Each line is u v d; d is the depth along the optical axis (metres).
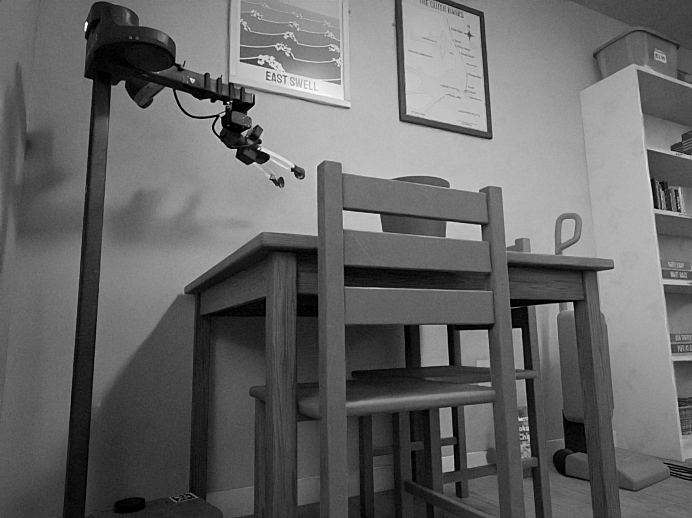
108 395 1.493
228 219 1.742
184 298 1.635
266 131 1.859
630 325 2.398
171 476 1.536
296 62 1.949
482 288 1.074
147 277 1.594
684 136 2.851
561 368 2.069
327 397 0.778
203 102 1.767
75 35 1.609
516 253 1.081
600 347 1.198
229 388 1.655
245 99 1.438
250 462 1.648
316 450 1.756
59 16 1.596
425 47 2.264
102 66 1.206
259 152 1.542
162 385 1.564
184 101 1.737
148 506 1.223
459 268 0.944
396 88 2.168
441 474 1.275
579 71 2.769
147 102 1.417
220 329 1.671
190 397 1.596
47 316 1.454
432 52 2.279
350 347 1.877
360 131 2.049
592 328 1.196
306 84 1.953
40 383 1.421
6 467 1.357
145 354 1.556
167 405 1.562
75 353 1.120
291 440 0.826
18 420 1.385
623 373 2.417
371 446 1.595
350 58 2.083
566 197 2.557
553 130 2.592
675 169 2.713
